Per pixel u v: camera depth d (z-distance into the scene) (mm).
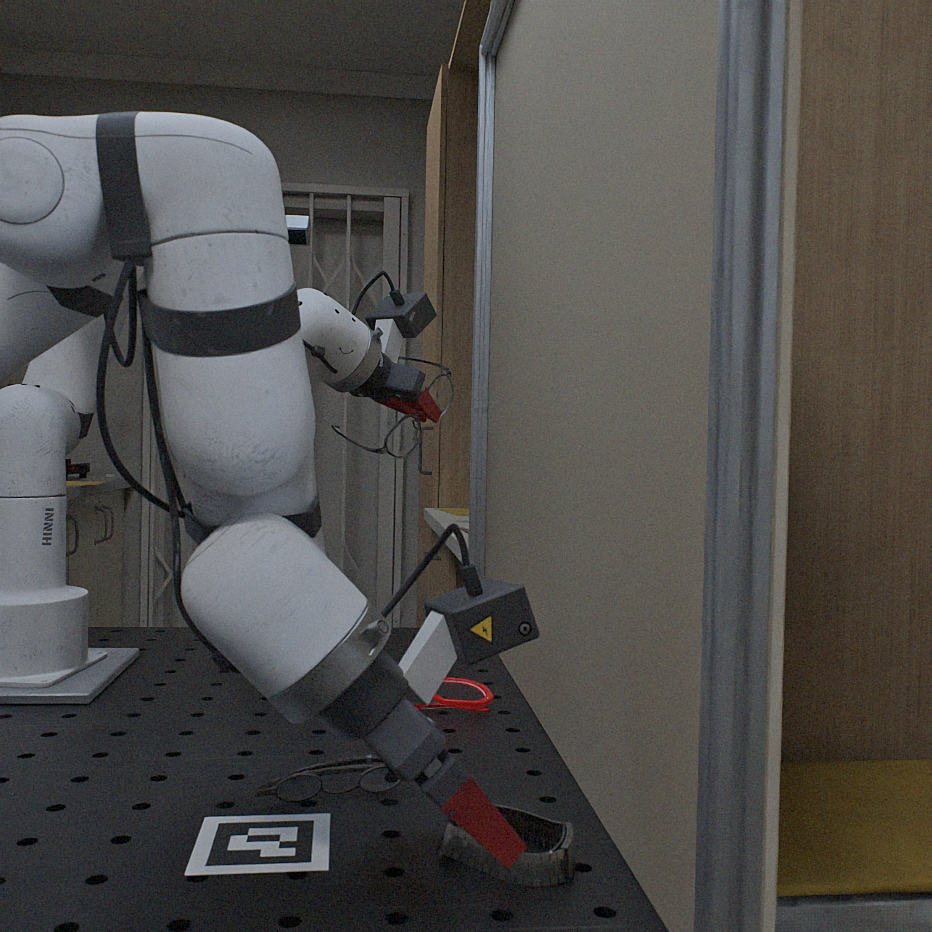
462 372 2417
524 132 955
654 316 508
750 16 350
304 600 483
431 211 2634
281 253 494
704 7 441
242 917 471
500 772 686
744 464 359
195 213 467
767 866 359
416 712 495
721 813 356
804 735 937
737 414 353
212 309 469
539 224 860
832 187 927
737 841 362
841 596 938
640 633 522
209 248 468
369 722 501
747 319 358
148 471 3815
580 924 471
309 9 3315
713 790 358
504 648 517
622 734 554
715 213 368
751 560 357
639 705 522
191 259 468
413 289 3973
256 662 483
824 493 934
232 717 807
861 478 938
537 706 822
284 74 3853
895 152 934
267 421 474
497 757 719
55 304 576
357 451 4148
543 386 824
